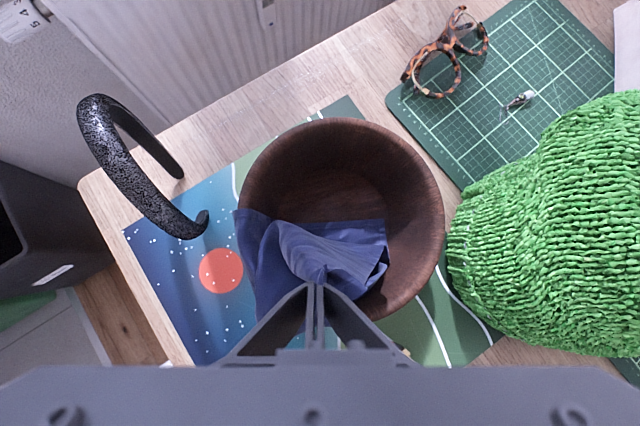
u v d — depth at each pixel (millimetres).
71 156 865
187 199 320
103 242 902
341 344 300
